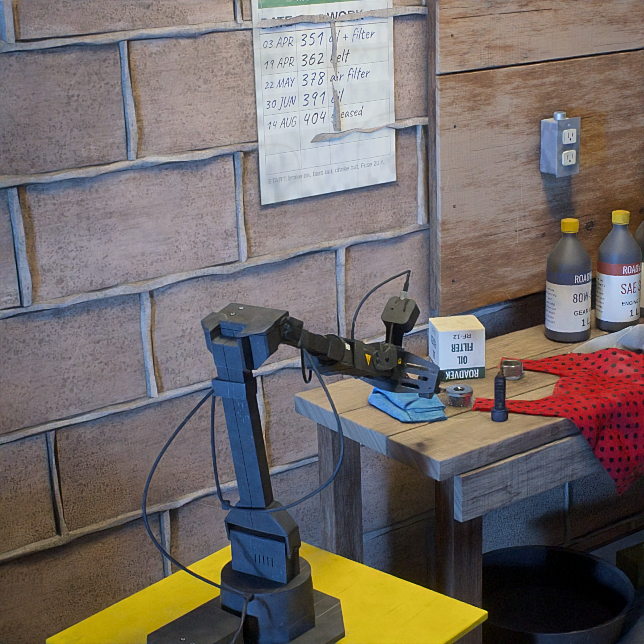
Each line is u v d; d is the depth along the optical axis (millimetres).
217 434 2338
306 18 2241
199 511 2353
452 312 2535
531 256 2629
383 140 2405
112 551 2262
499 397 2149
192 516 2347
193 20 2125
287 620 1722
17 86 1974
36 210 2038
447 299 2519
